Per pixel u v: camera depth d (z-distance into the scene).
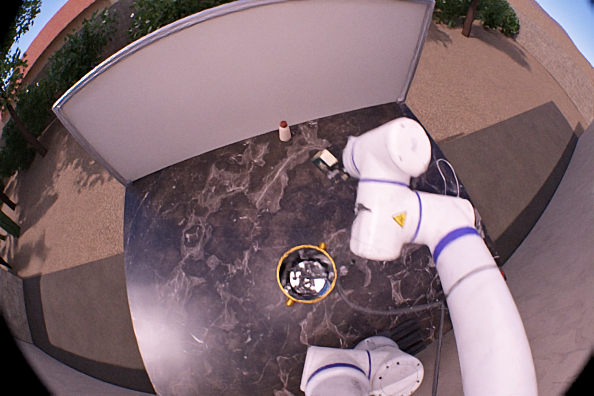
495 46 4.474
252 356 0.673
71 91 0.460
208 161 1.140
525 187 1.912
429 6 0.742
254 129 1.173
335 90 1.128
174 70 0.712
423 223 0.358
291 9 0.681
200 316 0.749
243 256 0.892
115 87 0.617
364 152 0.418
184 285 0.814
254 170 1.104
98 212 1.892
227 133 1.123
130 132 0.833
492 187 1.940
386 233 0.362
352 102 1.246
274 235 0.939
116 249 1.685
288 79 0.976
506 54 4.302
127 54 0.524
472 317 0.179
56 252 1.519
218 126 1.059
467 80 3.031
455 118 2.498
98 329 1.149
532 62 4.735
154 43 0.574
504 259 1.523
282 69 0.917
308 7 0.691
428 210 0.362
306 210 0.994
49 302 1.043
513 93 3.038
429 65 3.162
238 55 0.782
